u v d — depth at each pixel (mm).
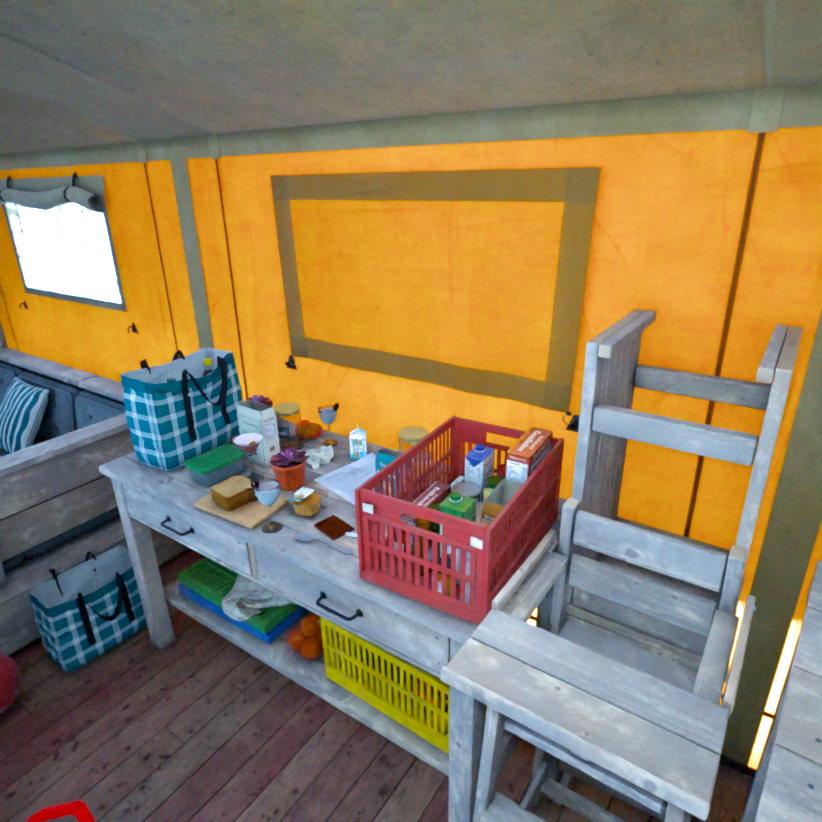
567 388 1758
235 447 2077
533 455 1490
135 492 2053
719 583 1149
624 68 1285
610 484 1613
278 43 1396
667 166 1428
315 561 1567
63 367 3376
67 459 2429
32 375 3422
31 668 2320
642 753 850
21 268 3581
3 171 3324
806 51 1110
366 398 2264
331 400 2379
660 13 1069
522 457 1475
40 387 3322
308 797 1816
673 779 812
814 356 1379
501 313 1803
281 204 2173
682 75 1276
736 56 1169
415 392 2118
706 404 1561
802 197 1296
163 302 2838
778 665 1675
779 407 1081
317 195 2063
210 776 1886
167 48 1528
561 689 960
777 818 701
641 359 1616
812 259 1322
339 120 1898
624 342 1309
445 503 1393
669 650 1379
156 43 1509
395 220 1912
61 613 2209
